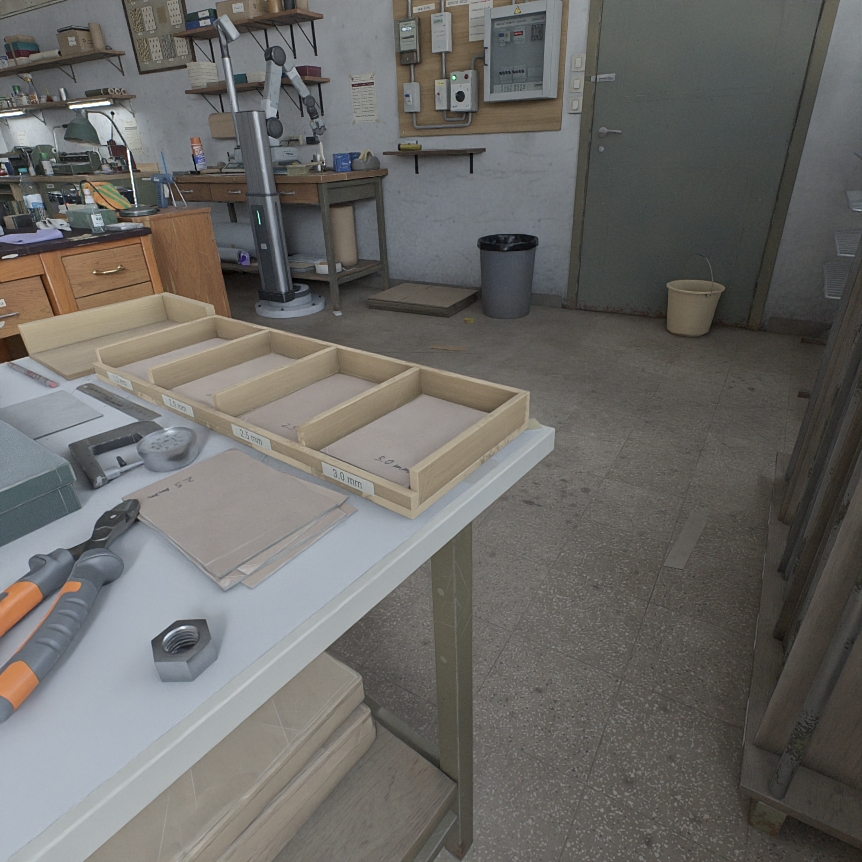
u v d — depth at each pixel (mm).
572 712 1102
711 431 2098
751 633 1257
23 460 443
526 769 1006
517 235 3521
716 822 918
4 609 334
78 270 1973
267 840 680
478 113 3389
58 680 310
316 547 404
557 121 3178
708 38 2695
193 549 393
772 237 2879
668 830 910
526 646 1248
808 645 794
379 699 1144
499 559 1508
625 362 2754
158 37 4452
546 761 1018
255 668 314
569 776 993
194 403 587
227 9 3757
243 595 364
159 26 4404
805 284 2899
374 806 753
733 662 1191
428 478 431
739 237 2966
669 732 1058
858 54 2449
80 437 574
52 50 4920
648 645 1238
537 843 901
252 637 332
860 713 802
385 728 853
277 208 3459
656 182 3064
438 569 614
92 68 5018
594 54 2954
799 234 2825
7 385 712
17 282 1837
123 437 547
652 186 3082
